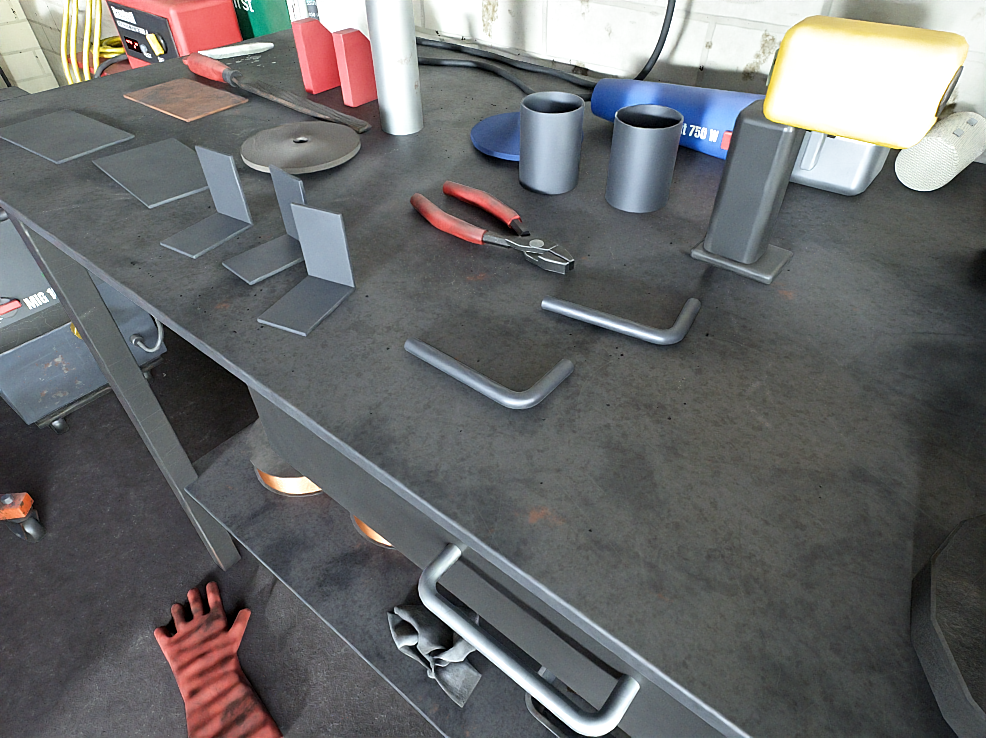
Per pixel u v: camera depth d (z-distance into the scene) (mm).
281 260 472
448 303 434
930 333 402
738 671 249
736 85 709
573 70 828
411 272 463
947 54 321
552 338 404
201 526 1171
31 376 1363
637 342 400
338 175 586
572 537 294
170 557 1304
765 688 244
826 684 245
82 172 595
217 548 1229
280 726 1063
